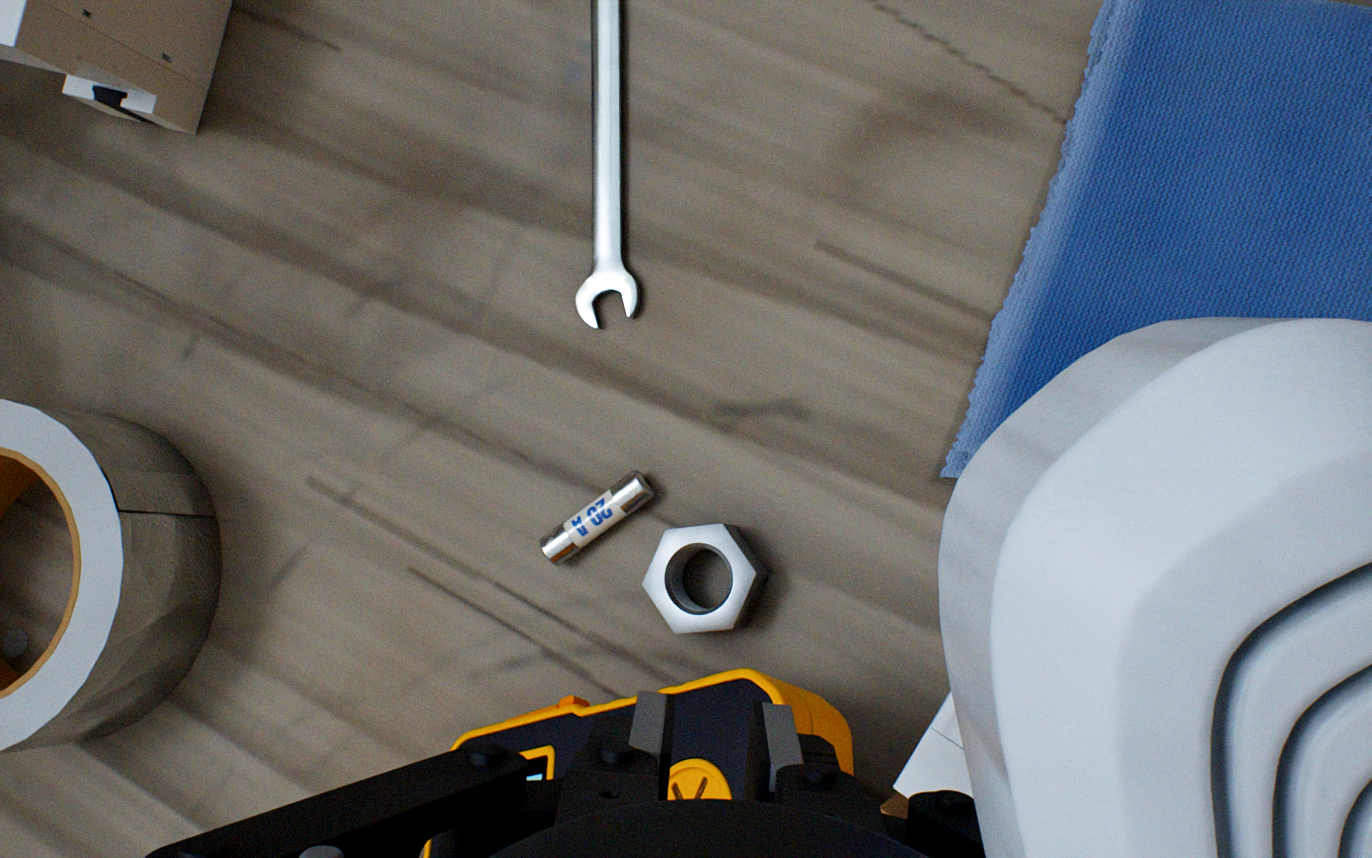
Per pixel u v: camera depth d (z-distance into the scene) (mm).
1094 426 63
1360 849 59
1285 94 390
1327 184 386
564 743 391
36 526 506
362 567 466
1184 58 396
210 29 502
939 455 413
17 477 500
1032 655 61
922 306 420
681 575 429
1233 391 60
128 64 472
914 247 424
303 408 481
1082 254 401
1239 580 58
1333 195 386
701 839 111
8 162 530
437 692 452
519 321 460
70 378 510
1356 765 58
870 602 414
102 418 483
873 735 409
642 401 444
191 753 476
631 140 456
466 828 198
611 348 449
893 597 412
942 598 76
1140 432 61
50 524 505
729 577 428
